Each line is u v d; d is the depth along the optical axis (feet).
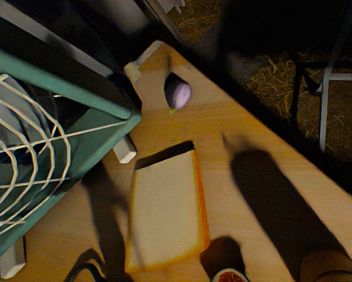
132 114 0.898
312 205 0.636
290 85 3.491
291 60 3.699
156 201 0.765
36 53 0.593
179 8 5.389
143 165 0.913
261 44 4.072
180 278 0.672
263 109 3.468
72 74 0.678
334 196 0.627
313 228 0.610
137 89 1.146
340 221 0.597
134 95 1.134
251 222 0.673
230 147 0.810
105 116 0.948
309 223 0.619
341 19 3.715
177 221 0.701
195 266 0.672
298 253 0.597
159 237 0.698
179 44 4.617
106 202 0.895
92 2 4.311
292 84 3.486
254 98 3.618
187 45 4.739
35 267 0.875
